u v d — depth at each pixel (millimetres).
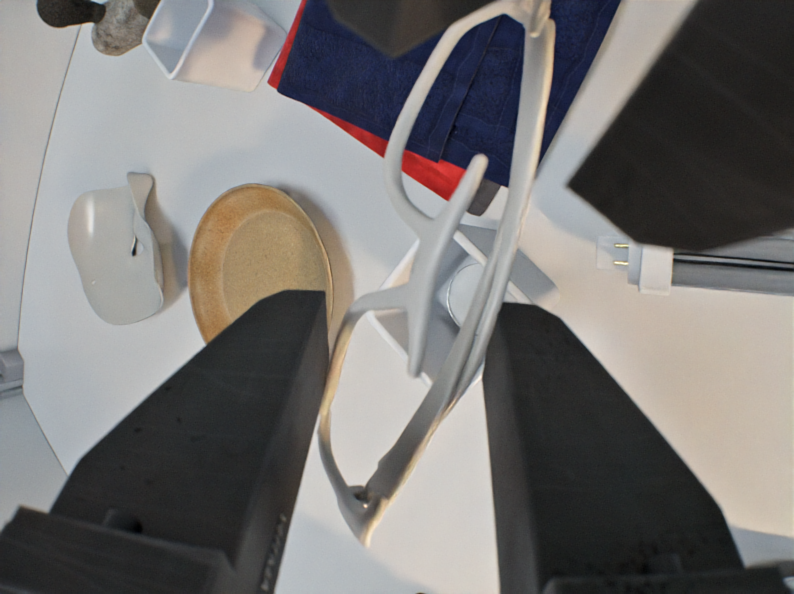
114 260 457
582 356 99
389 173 113
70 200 521
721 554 60
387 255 307
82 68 481
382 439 331
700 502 68
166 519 65
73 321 554
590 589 52
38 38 447
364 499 120
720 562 59
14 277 626
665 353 232
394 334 228
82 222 455
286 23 321
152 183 419
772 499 209
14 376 689
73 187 513
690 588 50
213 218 358
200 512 67
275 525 80
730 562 59
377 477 120
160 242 428
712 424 223
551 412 85
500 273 109
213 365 94
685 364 228
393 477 116
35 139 528
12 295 641
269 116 340
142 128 423
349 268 323
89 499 66
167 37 306
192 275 374
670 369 232
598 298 246
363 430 338
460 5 56
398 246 302
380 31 52
